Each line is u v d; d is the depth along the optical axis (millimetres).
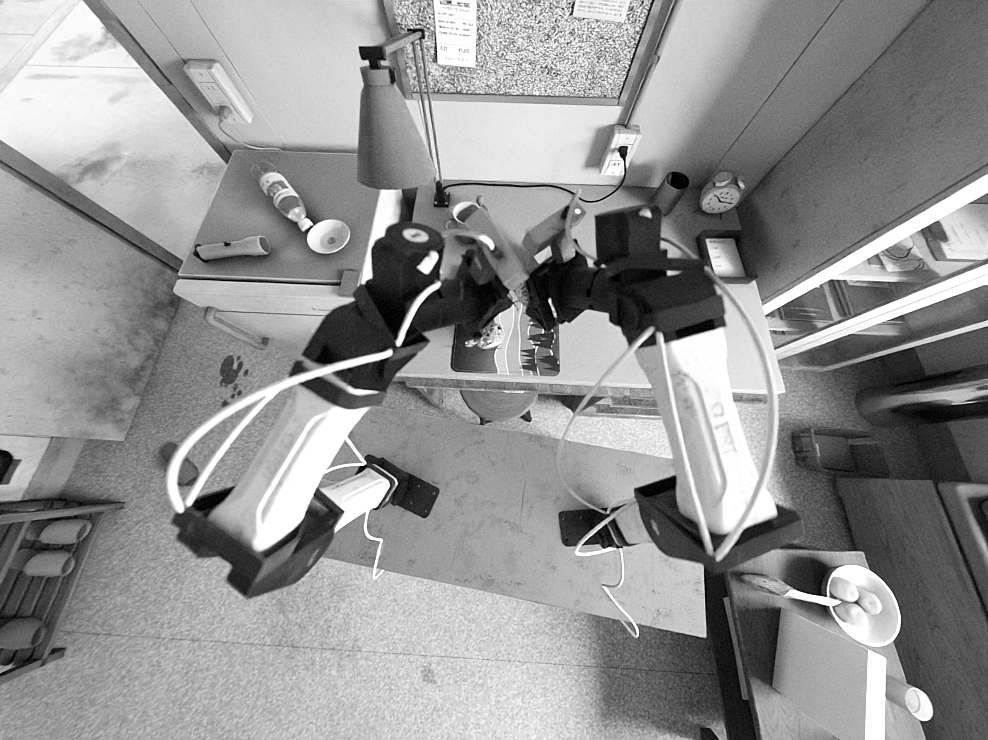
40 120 2190
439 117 855
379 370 286
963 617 976
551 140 900
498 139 905
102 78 2341
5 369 1094
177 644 1203
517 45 691
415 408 1504
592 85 755
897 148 644
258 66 764
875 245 692
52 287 1208
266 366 1578
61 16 2614
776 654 899
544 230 375
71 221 1260
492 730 1117
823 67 710
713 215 981
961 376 1172
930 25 602
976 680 944
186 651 1196
